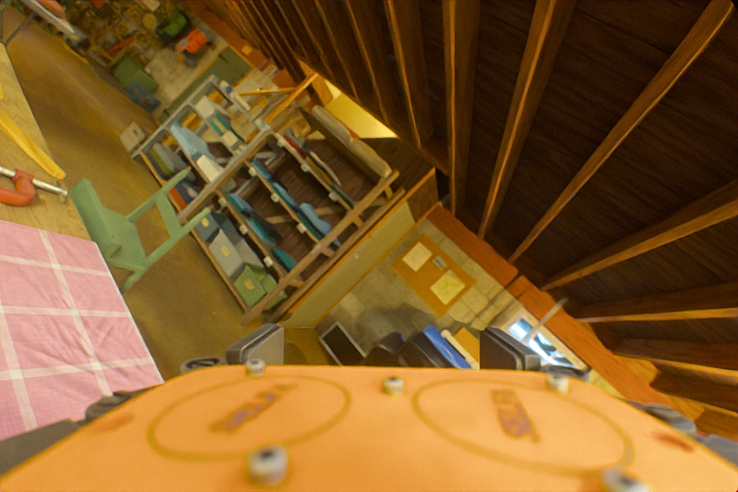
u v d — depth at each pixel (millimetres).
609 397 58
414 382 61
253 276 2525
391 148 2934
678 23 854
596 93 1224
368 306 3537
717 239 1286
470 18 1349
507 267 3252
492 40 1431
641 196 1439
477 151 2367
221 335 2135
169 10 5453
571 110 1385
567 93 1332
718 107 931
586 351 2885
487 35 1431
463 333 2787
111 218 1336
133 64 5233
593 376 2824
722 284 1433
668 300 1739
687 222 1112
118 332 459
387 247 3451
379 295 3543
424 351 1370
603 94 1204
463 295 3282
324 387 57
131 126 3384
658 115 1098
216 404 50
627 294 2212
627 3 916
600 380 2803
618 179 1472
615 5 945
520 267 3274
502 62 1487
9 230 442
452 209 3383
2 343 329
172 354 1657
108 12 4935
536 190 2129
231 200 2873
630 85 1096
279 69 4831
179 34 5771
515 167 2115
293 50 3473
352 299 3607
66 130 2594
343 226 2418
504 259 3336
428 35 1762
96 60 5038
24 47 3203
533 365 96
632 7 914
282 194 2678
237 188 3301
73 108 3041
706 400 2104
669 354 2099
